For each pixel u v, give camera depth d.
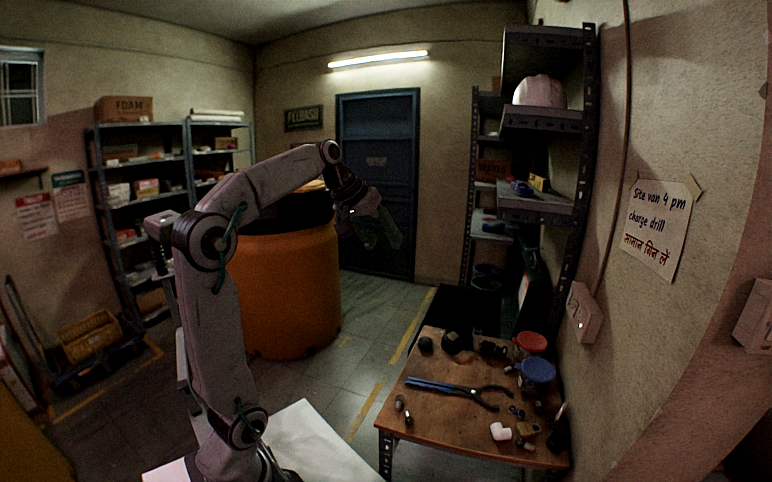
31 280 1.197
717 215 0.200
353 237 3.329
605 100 0.553
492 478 0.682
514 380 0.685
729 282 0.175
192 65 2.333
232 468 0.302
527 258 1.060
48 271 1.337
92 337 1.316
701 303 0.214
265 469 0.357
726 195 0.184
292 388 1.613
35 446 0.490
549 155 1.290
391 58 2.512
